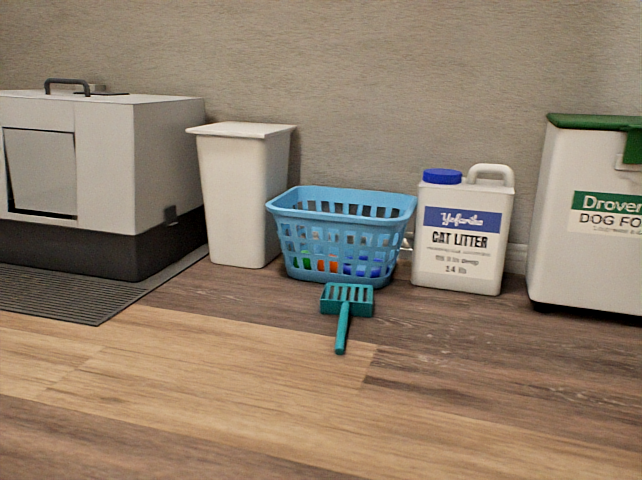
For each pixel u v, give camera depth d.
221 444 0.781
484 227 1.272
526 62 1.330
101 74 1.686
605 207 1.119
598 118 1.166
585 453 0.787
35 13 1.691
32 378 0.933
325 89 1.493
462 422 0.845
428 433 0.817
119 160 1.251
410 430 0.822
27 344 1.043
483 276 1.308
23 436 0.791
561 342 1.106
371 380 0.950
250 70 1.541
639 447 0.805
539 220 1.218
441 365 1.005
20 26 1.720
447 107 1.413
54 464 0.738
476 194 1.256
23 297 1.230
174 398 0.885
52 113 1.281
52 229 1.350
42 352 1.016
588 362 1.033
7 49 1.759
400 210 1.485
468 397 0.910
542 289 1.206
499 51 1.340
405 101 1.440
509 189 1.269
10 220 1.371
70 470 0.728
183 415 0.843
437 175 1.299
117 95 1.468
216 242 1.455
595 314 1.240
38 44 1.720
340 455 0.765
